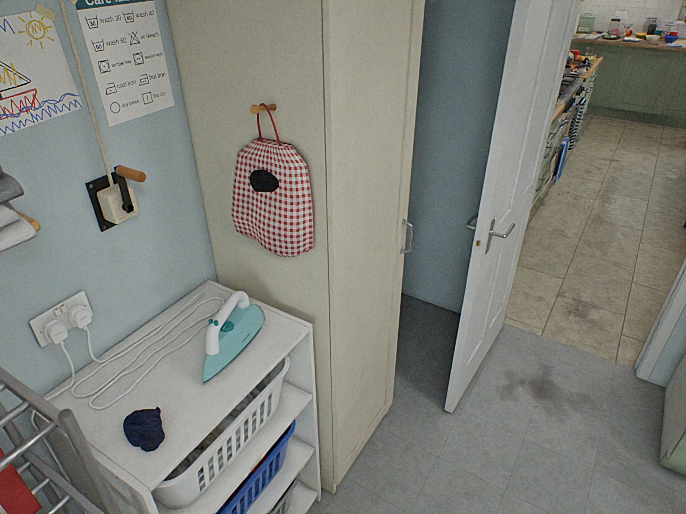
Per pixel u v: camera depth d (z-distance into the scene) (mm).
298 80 1130
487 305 2356
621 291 3192
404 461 2172
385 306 1870
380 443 2249
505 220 2024
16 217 771
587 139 5525
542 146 2198
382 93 1334
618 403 2434
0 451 921
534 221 3968
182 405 1231
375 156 1411
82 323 1259
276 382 1436
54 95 1069
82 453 846
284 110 1195
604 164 4932
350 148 1271
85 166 1180
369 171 1407
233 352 1348
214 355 1296
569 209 4135
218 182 1463
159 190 1393
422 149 2606
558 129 3782
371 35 1195
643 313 3006
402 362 2673
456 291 2943
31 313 1172
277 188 1240
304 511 1917
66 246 1199
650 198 4299
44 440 1262
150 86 1267
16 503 988
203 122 1371
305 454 1792
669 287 3224
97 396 1256
